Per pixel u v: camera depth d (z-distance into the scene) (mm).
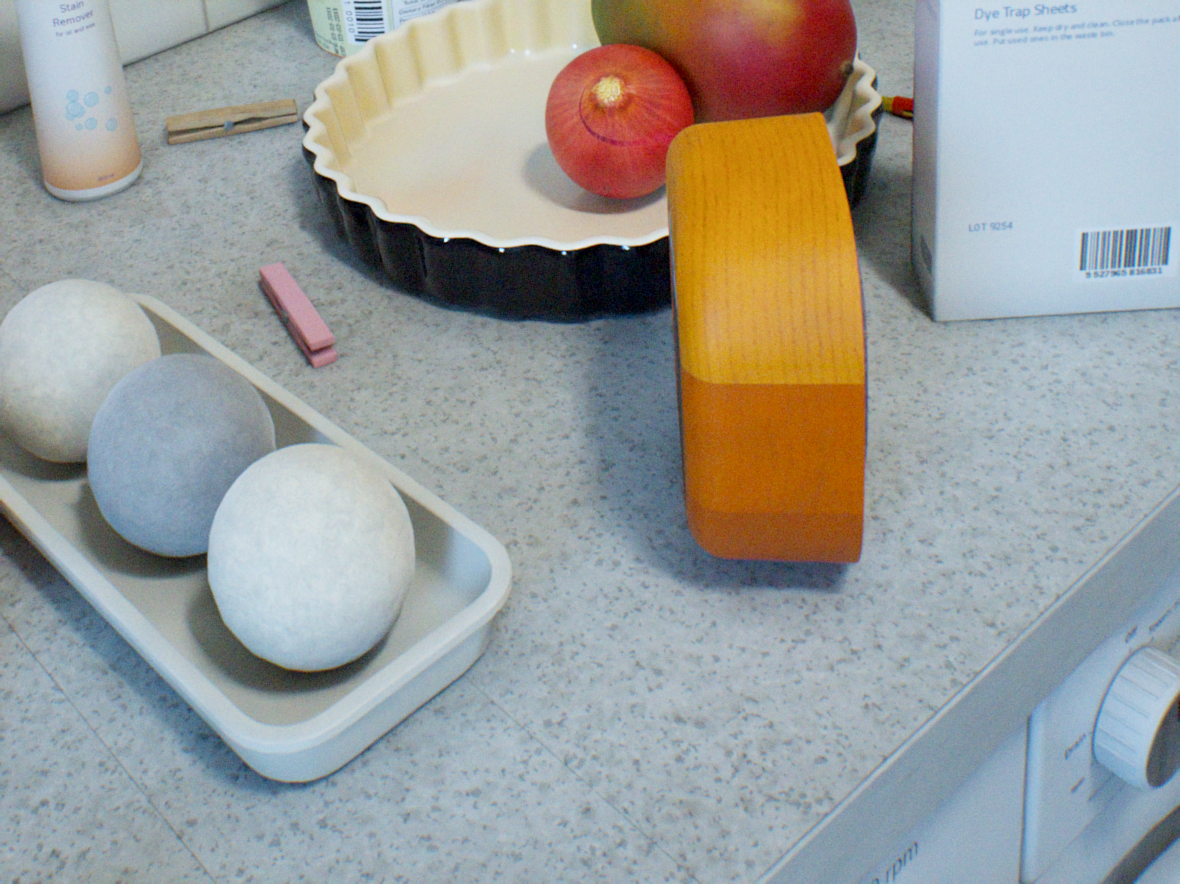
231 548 508
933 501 579
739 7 753
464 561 546
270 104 898
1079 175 645
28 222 829
